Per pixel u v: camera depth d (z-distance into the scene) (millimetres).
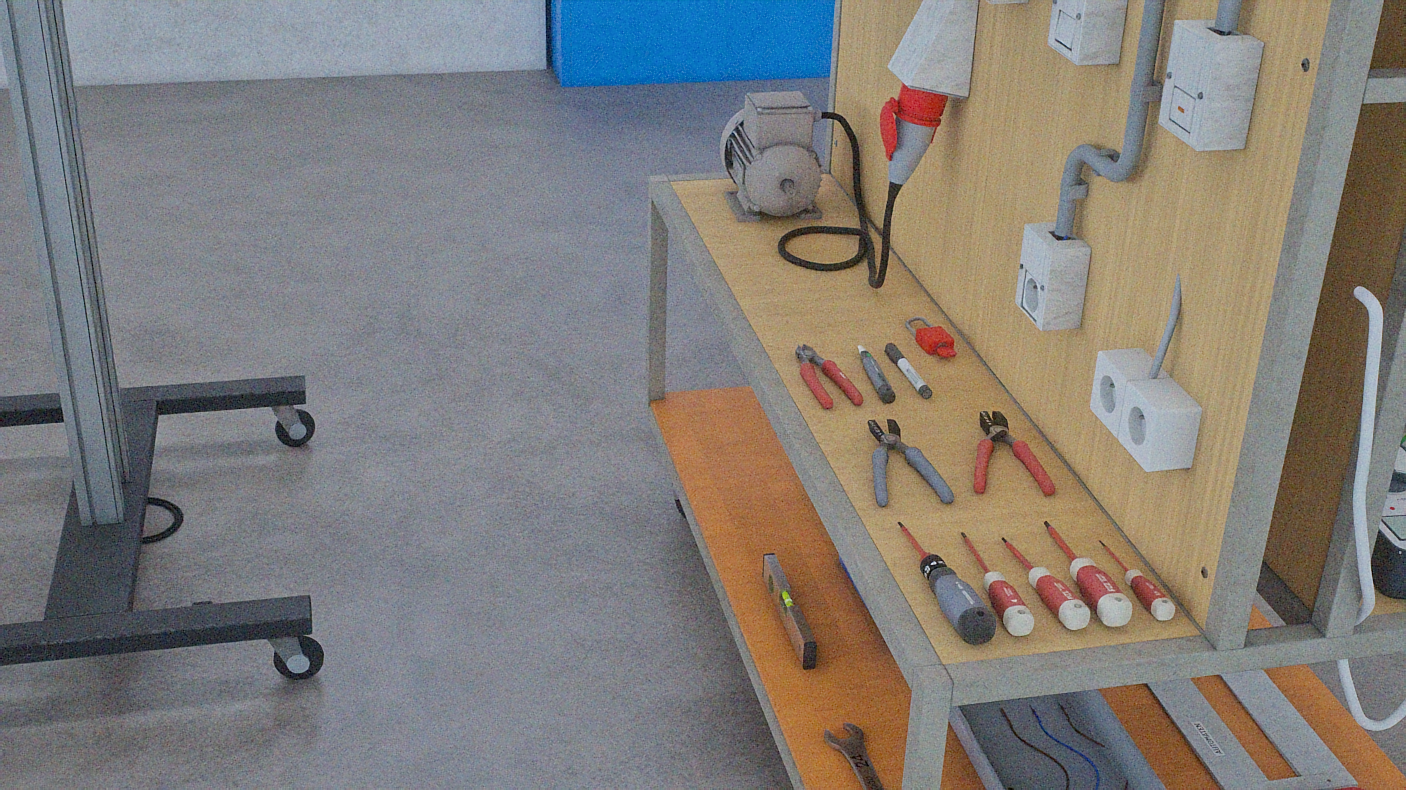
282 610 2509
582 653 2660
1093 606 1705
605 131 4895
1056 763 2129
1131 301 1794
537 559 2894
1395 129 1531
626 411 3378
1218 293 1615
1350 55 1388
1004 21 2072
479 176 4537
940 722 1628
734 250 2538
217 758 2413
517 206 4351
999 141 2116
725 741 2479
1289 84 1469
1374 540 1642
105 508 2693
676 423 2903
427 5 5245
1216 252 1613
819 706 2224
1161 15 1657
